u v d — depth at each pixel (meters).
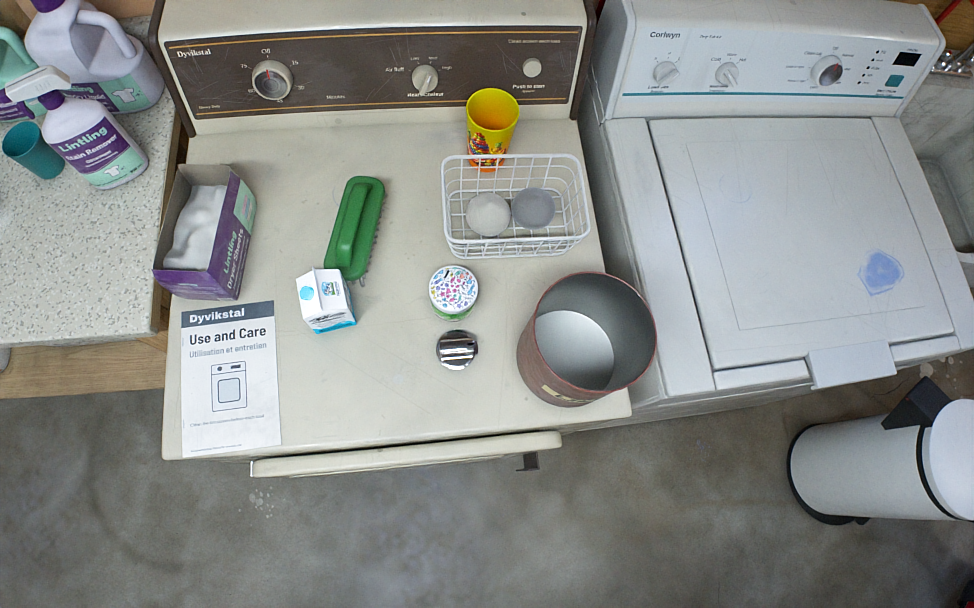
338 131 0.893
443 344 0.751
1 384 1.316
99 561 1.396
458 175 0.887
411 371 0.771
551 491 1.600
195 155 0.853
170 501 1.478
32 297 0.808
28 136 0.838
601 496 1.609
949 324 0.887
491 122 0.868
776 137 0.982
